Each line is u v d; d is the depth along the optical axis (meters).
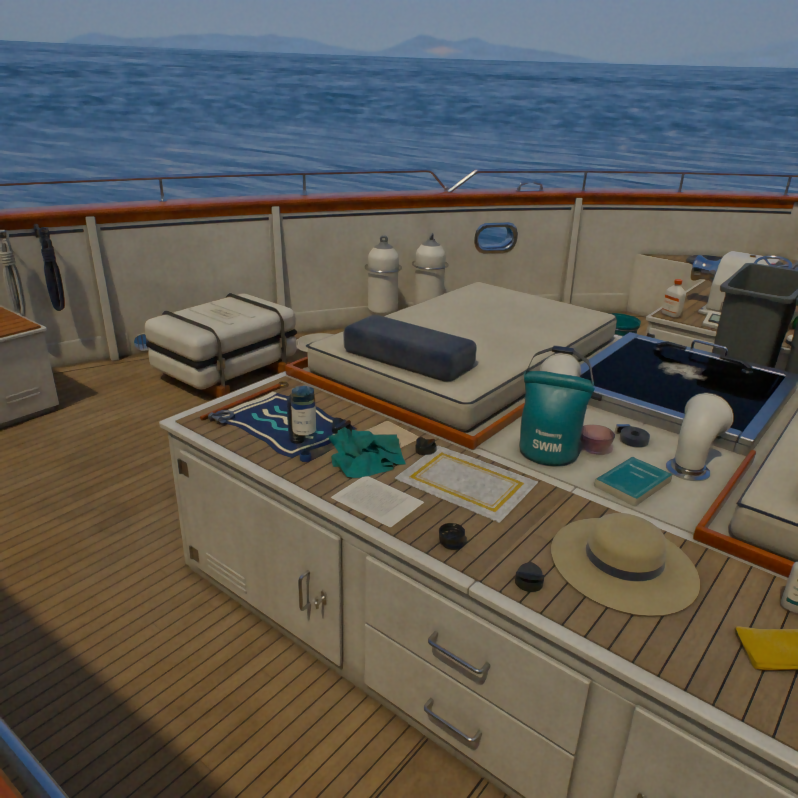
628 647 1.434
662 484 1.975
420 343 2.331
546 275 5.049
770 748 1.241
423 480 1.967
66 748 1.855
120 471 3.064
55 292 3.834
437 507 1.857
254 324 3.780
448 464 2.050
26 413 3.429
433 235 4.523
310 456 2.050
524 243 4.904
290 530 1.967
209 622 2.271
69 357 4.052
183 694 2.016
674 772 1.380
